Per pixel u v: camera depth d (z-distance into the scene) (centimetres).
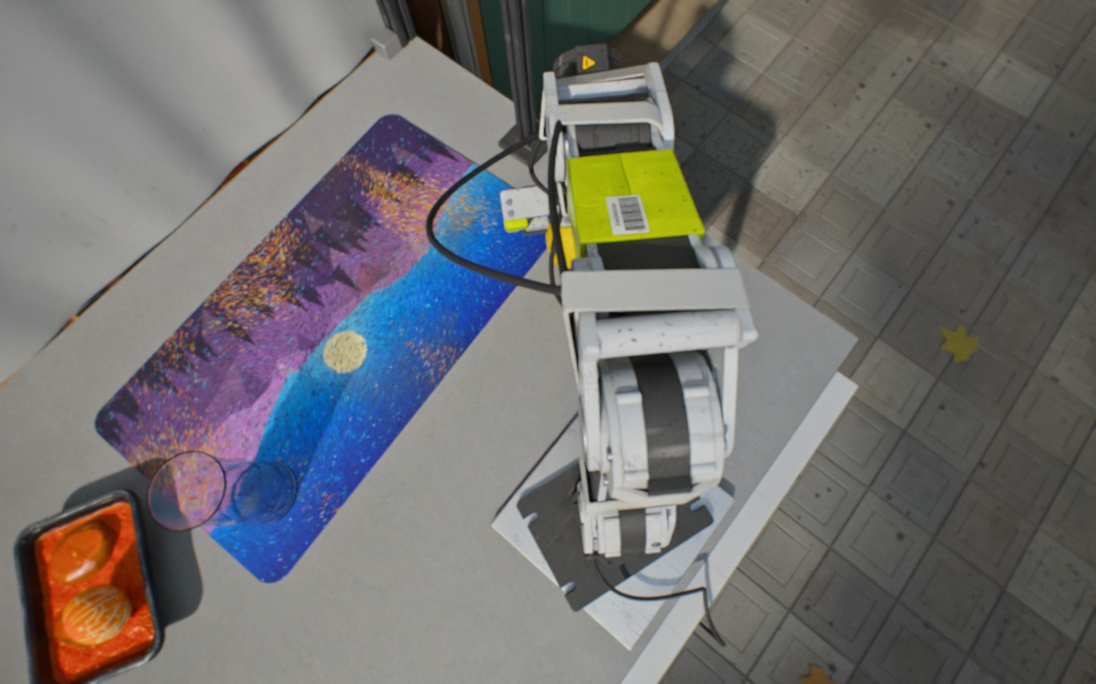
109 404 65.6
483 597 58.8
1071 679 134.6
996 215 172.2
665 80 190.1
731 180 177.9
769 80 189.2
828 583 142.2
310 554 60.4
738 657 137.6
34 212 58.5
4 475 63.7
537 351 66.7
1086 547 143.4
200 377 66.3
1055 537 144.3
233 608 59.0
